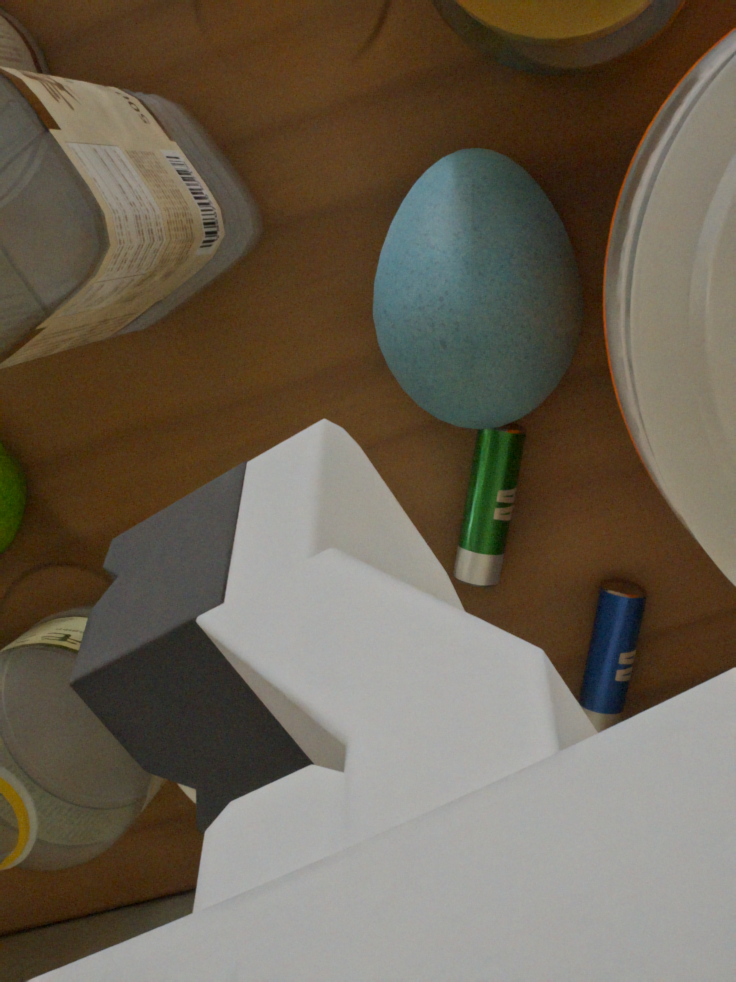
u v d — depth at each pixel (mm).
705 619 442
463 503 449
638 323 297
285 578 66
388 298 390
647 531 440
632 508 439
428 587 82
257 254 444
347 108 429
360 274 439
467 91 422
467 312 376
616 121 416
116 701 71
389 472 451
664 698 450
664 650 447
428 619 54
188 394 457
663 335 297
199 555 73
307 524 69
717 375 290
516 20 314
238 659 63
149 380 458
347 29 424
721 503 302
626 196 332
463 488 448
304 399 451
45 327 320
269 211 440
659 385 299
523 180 389
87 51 439
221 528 75
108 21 436
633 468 437
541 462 441
